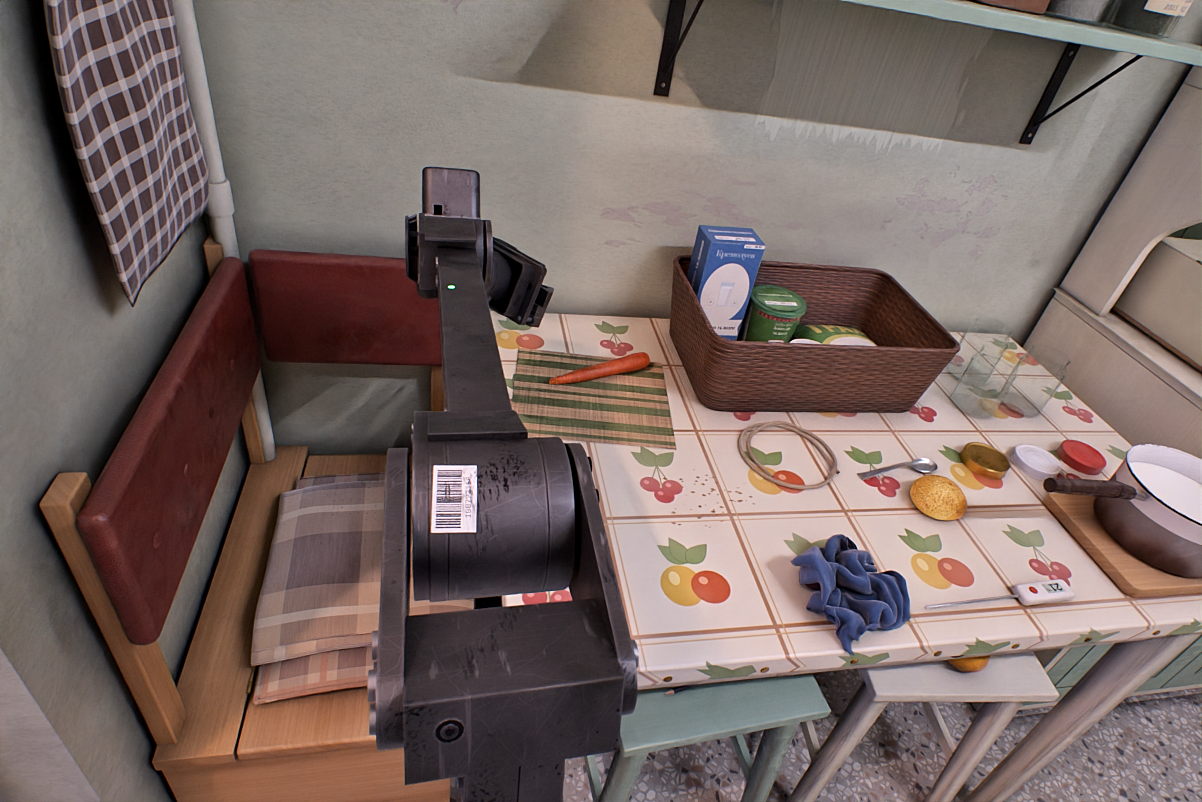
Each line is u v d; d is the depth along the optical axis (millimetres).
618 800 1041
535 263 759
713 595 750
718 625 720
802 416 1048
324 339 1063
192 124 810
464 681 213
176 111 762
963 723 1527
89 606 651
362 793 958
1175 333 1184
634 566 763
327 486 1111
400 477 269
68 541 598
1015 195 1216
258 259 967
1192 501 909
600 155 1029
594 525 269
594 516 272
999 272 1318
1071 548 911
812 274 1187
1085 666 1408
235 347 923
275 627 908
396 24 875
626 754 917
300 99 906
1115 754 1529
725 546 810
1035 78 1088
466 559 267
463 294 490
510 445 291
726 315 1103
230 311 900
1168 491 918
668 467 903
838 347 964
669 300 1212
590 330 1141
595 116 993
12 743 620
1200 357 1144
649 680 678
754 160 1081
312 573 970
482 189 1027
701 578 766
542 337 1100
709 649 695
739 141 1058
